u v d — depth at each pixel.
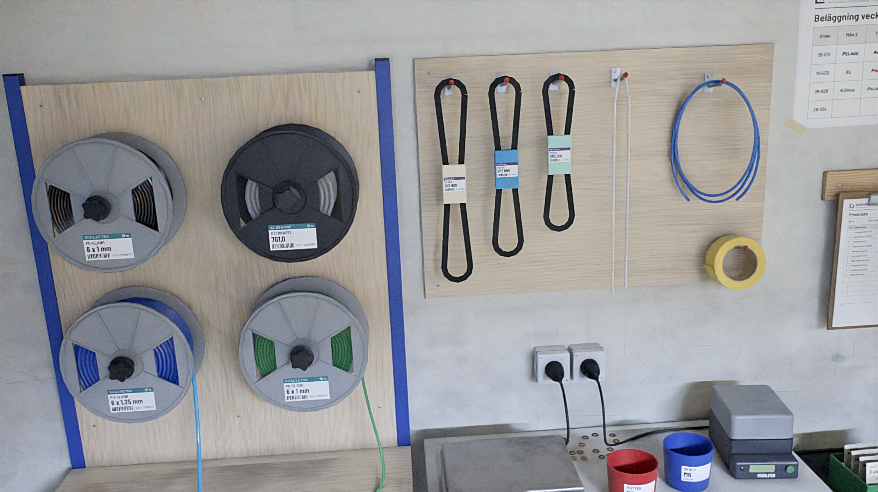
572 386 1.852
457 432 1.863
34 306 1.721
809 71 1.700
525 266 1.756
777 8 1.663
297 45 1.619
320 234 1.538
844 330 1.861
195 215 1.653
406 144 1.684
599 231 1.746
